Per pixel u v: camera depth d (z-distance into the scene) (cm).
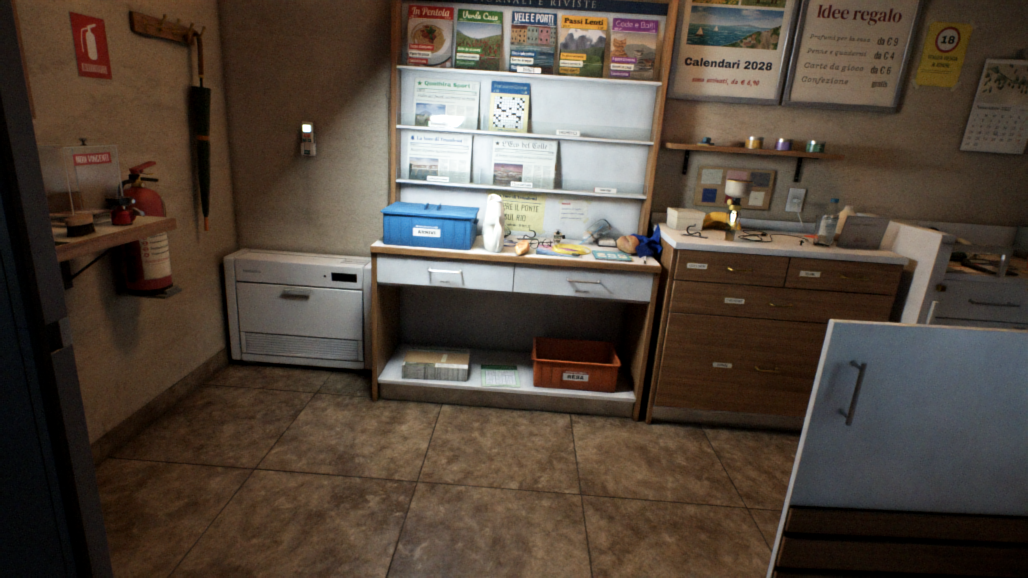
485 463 221.4
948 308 230.9
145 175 219.6
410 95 266.8
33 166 64.9
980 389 130.9
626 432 251.2
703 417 261.5
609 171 273.4
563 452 232.4
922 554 142.4
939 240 220.1
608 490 209.7
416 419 250.3
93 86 190.6
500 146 269.0
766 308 238.8
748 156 270.9
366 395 268.9
